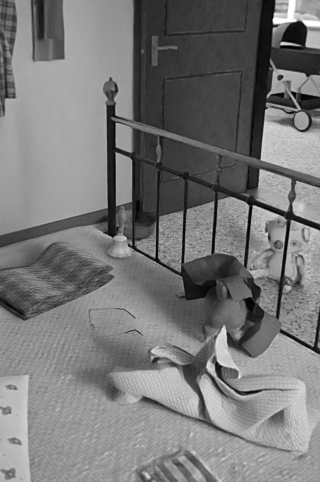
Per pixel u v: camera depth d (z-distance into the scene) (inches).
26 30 116.22
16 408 44.16
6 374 53.87
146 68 129.43
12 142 122.10
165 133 75.71
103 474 42.86
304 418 45.69
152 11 125.61
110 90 82.47
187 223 143.61
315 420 47.04
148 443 46.25
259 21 146.25
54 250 70.75
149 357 50.98
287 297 111.16
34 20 115.47
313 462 44.18
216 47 140.18
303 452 44.78
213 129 148.39
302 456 45.25
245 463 44.04
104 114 134.10
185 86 138.08
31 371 54.34
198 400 47.49
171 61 133.12
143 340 58.73
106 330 60.15
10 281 65.36
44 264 69.79
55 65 122.55
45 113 124.69
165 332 60.73
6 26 112.43
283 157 198.41
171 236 136.23
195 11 132.80
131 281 70.73
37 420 48.39
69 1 119.90
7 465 38.05
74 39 123.35
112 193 89.00
